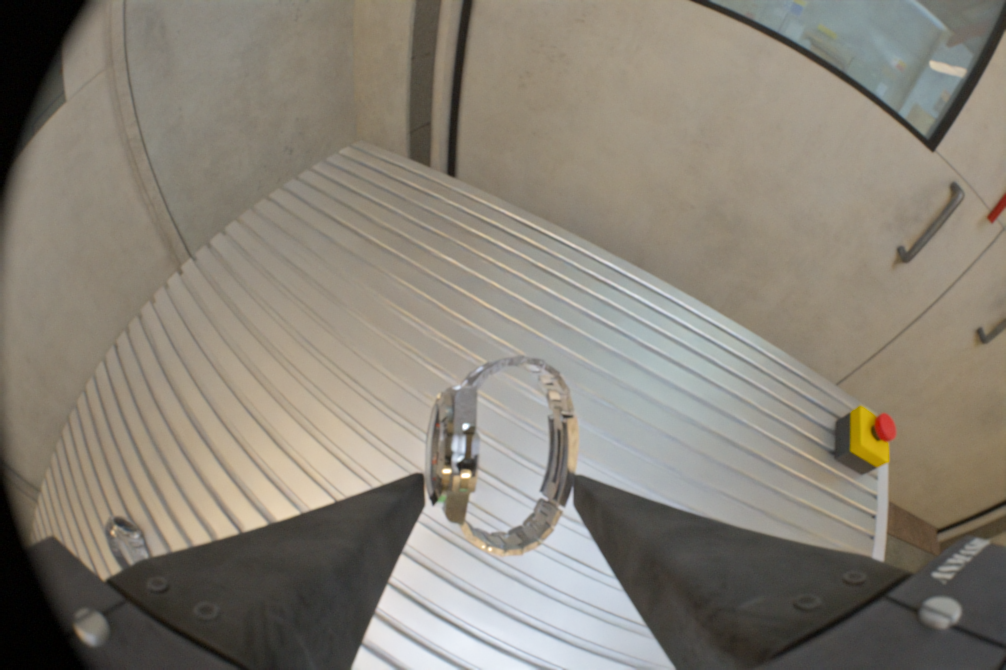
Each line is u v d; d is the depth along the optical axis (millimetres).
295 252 395
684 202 892
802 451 425
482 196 546
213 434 243
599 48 691
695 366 459
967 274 604
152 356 242
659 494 358
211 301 315
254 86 502
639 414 399
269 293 352
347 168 517
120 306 373
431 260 447
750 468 393
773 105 630
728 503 361
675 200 899
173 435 220
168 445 208
